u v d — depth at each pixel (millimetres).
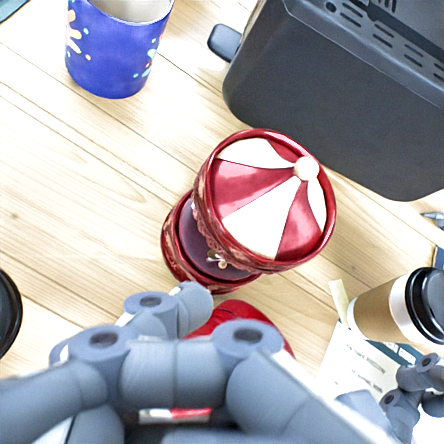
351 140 411
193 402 92
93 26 318
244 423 84
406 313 335
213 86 455
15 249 319
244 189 263
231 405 88
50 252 329
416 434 341
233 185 266
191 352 93
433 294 333
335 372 394
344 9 312
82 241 342
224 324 103
